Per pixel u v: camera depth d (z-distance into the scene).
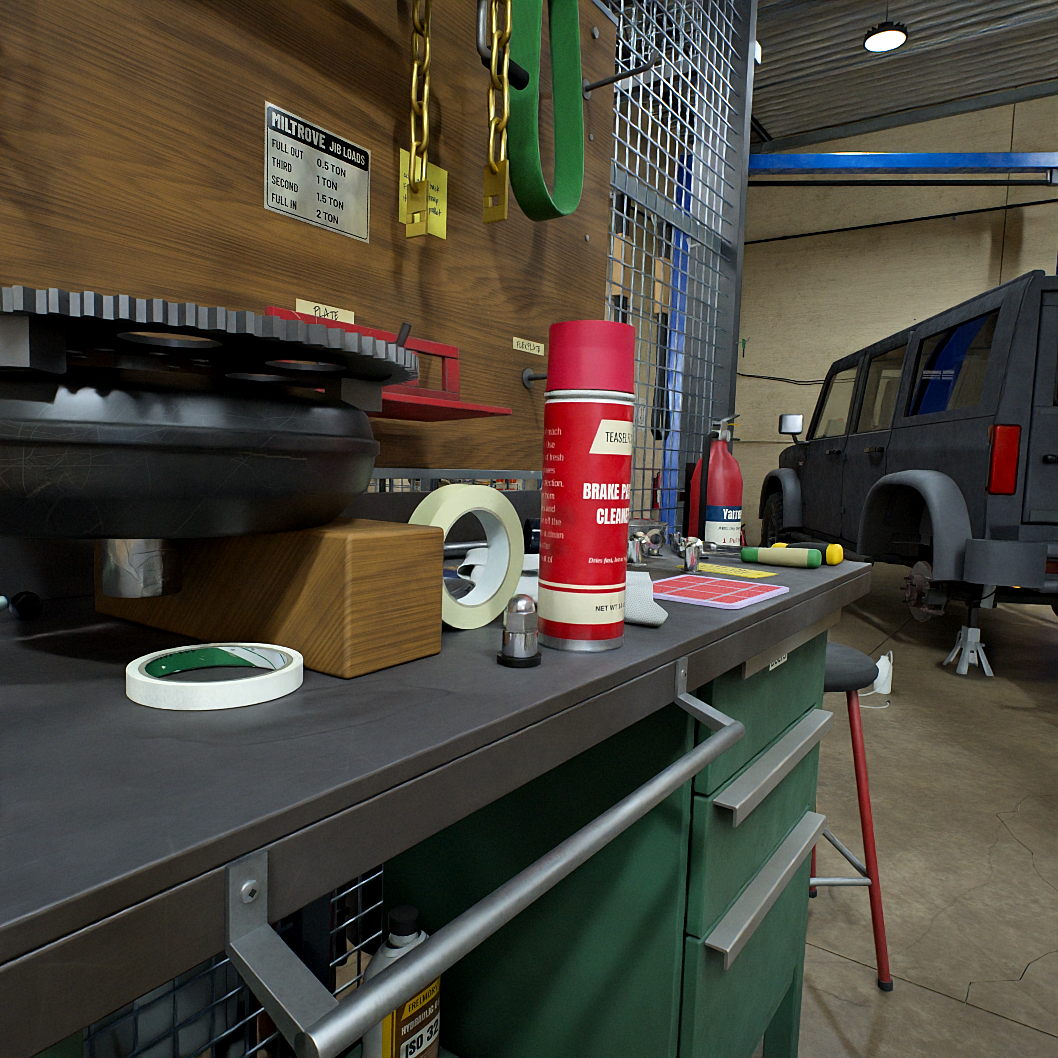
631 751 0.812
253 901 0.279
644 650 0.561
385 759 0.341
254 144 0.797
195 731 0.368
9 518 0.370
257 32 0.790
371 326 0.948
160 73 0.712
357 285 0.925
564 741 0.457
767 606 0.762
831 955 1.563
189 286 0.752
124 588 0.481
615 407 0.537
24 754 0.333
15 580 0.646
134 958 0.246
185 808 0.288
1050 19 6.897
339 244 0.898
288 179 0.833
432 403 0.821
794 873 0.991
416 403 0.802
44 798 0.292
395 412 0.888
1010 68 7.812
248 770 0.324
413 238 0.995
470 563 0.834
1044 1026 1.378
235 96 0.775
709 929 0.824
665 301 1.976
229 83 0.769
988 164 6.442
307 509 0.447
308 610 0.474
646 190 1.755
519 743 0.418
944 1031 1.358
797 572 1.027
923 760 2.656
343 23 0.877
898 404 4.349
